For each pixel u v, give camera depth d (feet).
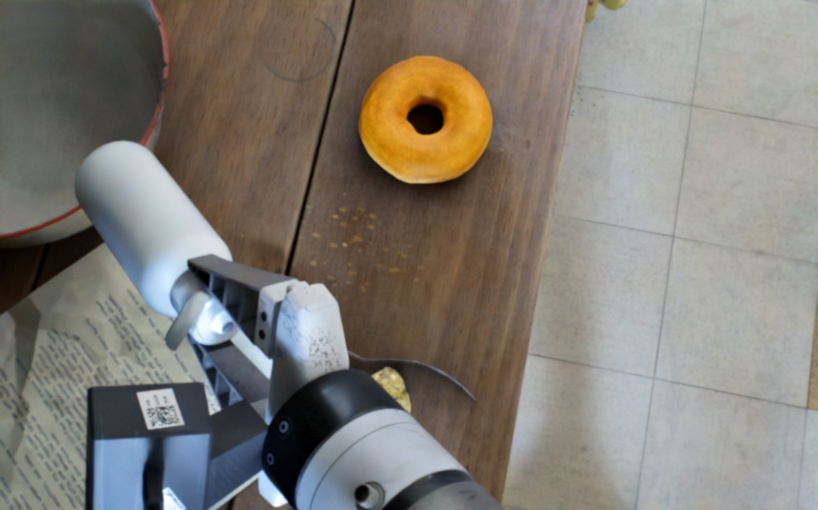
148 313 2.847
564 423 5.653
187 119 3.017
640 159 6.084
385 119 2.876
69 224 2.610
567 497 5.542
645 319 5.814
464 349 2.819
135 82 2.964
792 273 5.883
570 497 5.542
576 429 5.643
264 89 3.042
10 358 2.819
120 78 2.989
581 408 5.675
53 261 2.898
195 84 3.048
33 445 2.747
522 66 3.056
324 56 3.071
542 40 3.080
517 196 2.942
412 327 2.837
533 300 2.857
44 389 2.795
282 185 2.958
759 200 6.007
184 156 2.985
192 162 2.979
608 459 5.597
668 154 6.092
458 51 3.072
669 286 5.866
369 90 2.925
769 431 5.634
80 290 2.866
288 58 3.070
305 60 3.068
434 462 1.502
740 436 5.627
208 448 1.490
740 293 5.852
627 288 5.865
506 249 2.898
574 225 5.972
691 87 6.212
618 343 5.776
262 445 1.609
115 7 2.868
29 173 2.964
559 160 2.974
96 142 2.989
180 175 2.968
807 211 5.987
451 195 2.944
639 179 6.049
